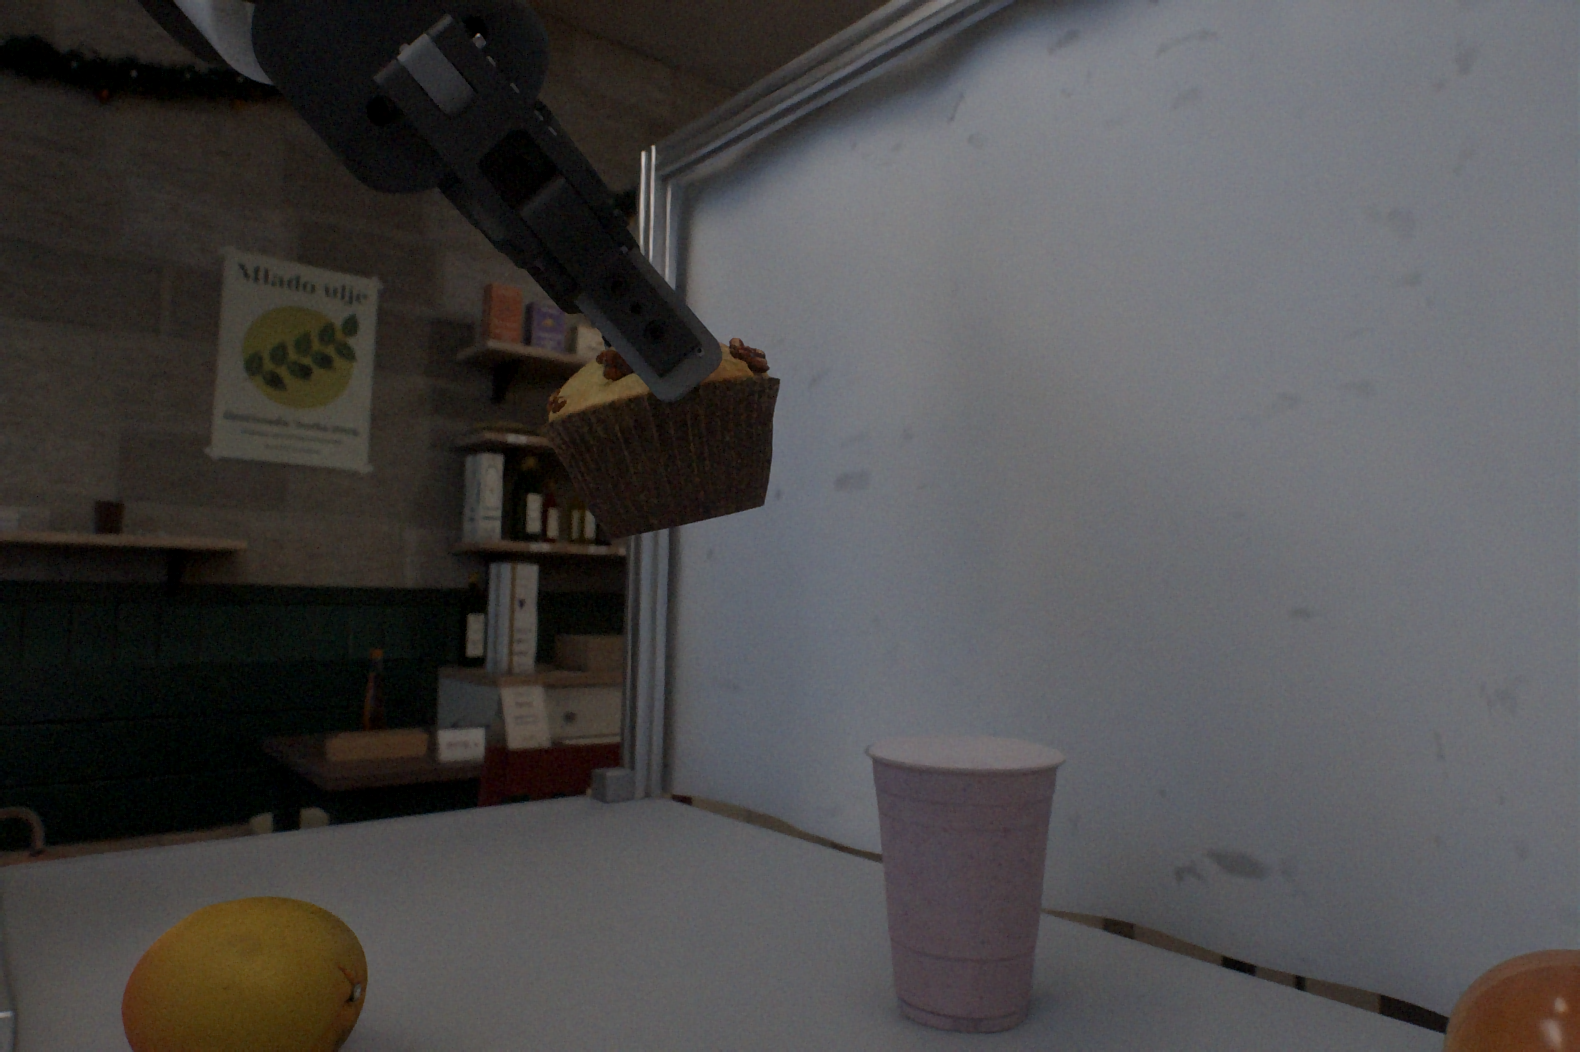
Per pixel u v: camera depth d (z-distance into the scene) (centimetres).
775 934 58.0
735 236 97.4
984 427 70.8
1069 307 66.3
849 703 79.7
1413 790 50.0
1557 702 44.1
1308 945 53.0
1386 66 52.3
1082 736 63.8
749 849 77.3
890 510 78.3
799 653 85.2
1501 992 31.8
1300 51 56.3
